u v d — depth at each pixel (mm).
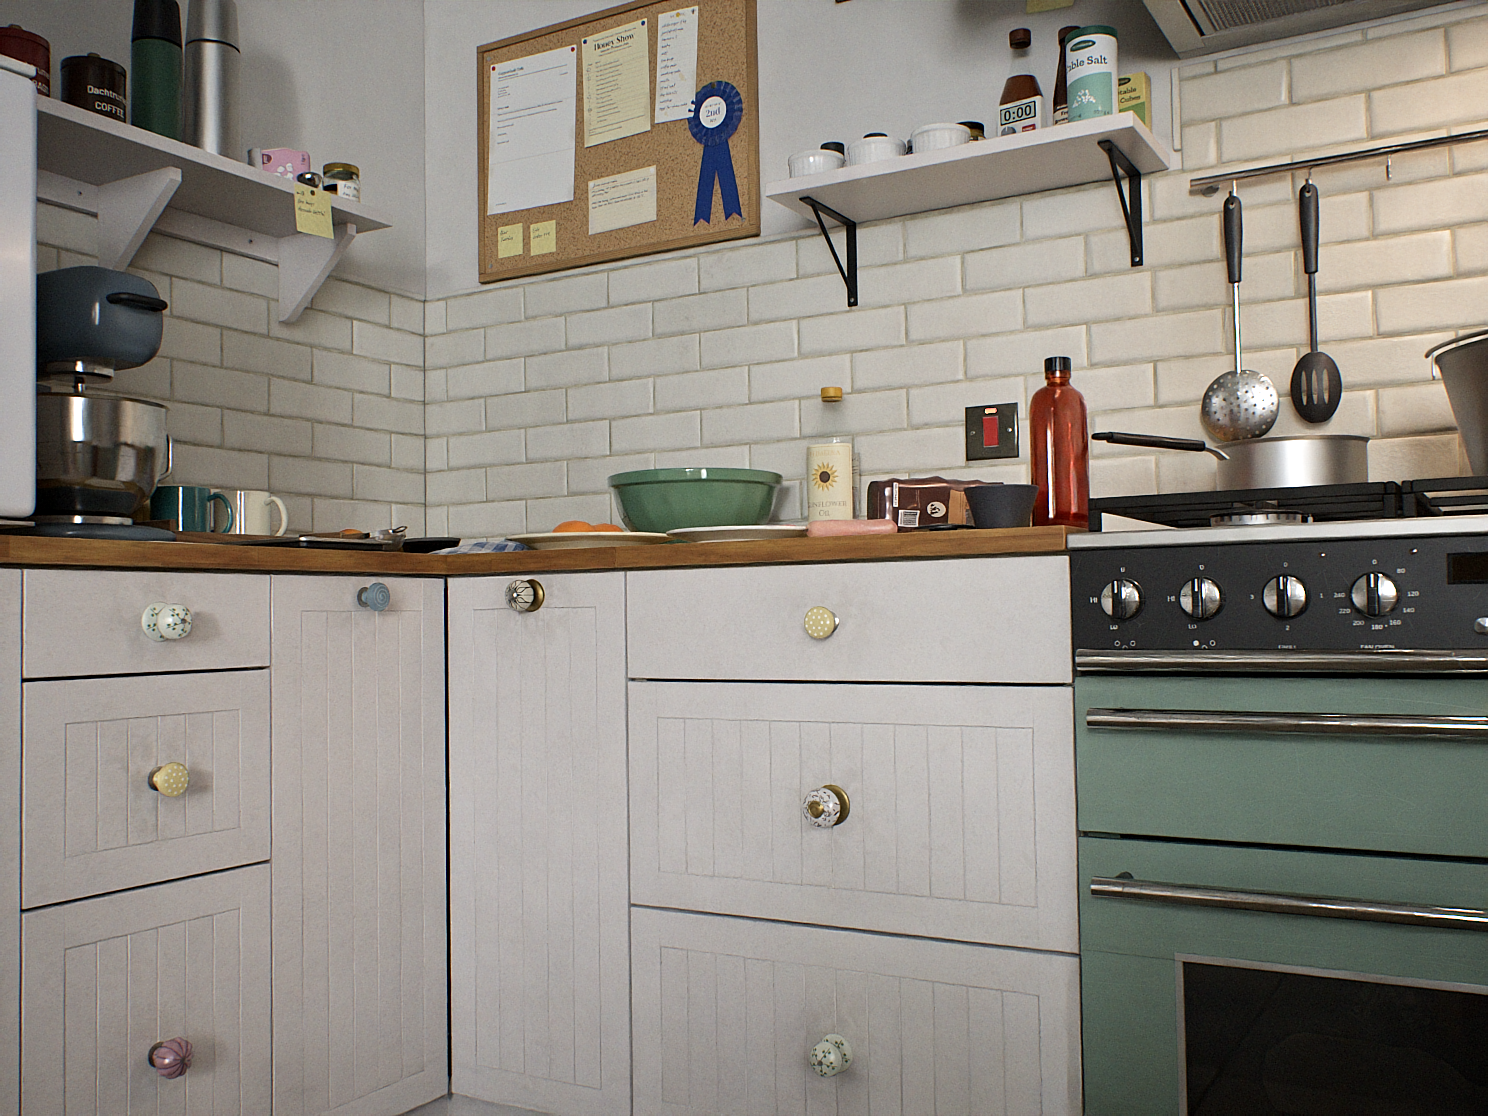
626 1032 1770
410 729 1875
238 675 1630
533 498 2616
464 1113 1970
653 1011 1750
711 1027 1706
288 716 1693
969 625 1548
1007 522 1548
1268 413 1899
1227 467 1737
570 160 2576
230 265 2351
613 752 1791
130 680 1505
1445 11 1844
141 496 1700
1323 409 1862
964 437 2178
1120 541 1425
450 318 2728
